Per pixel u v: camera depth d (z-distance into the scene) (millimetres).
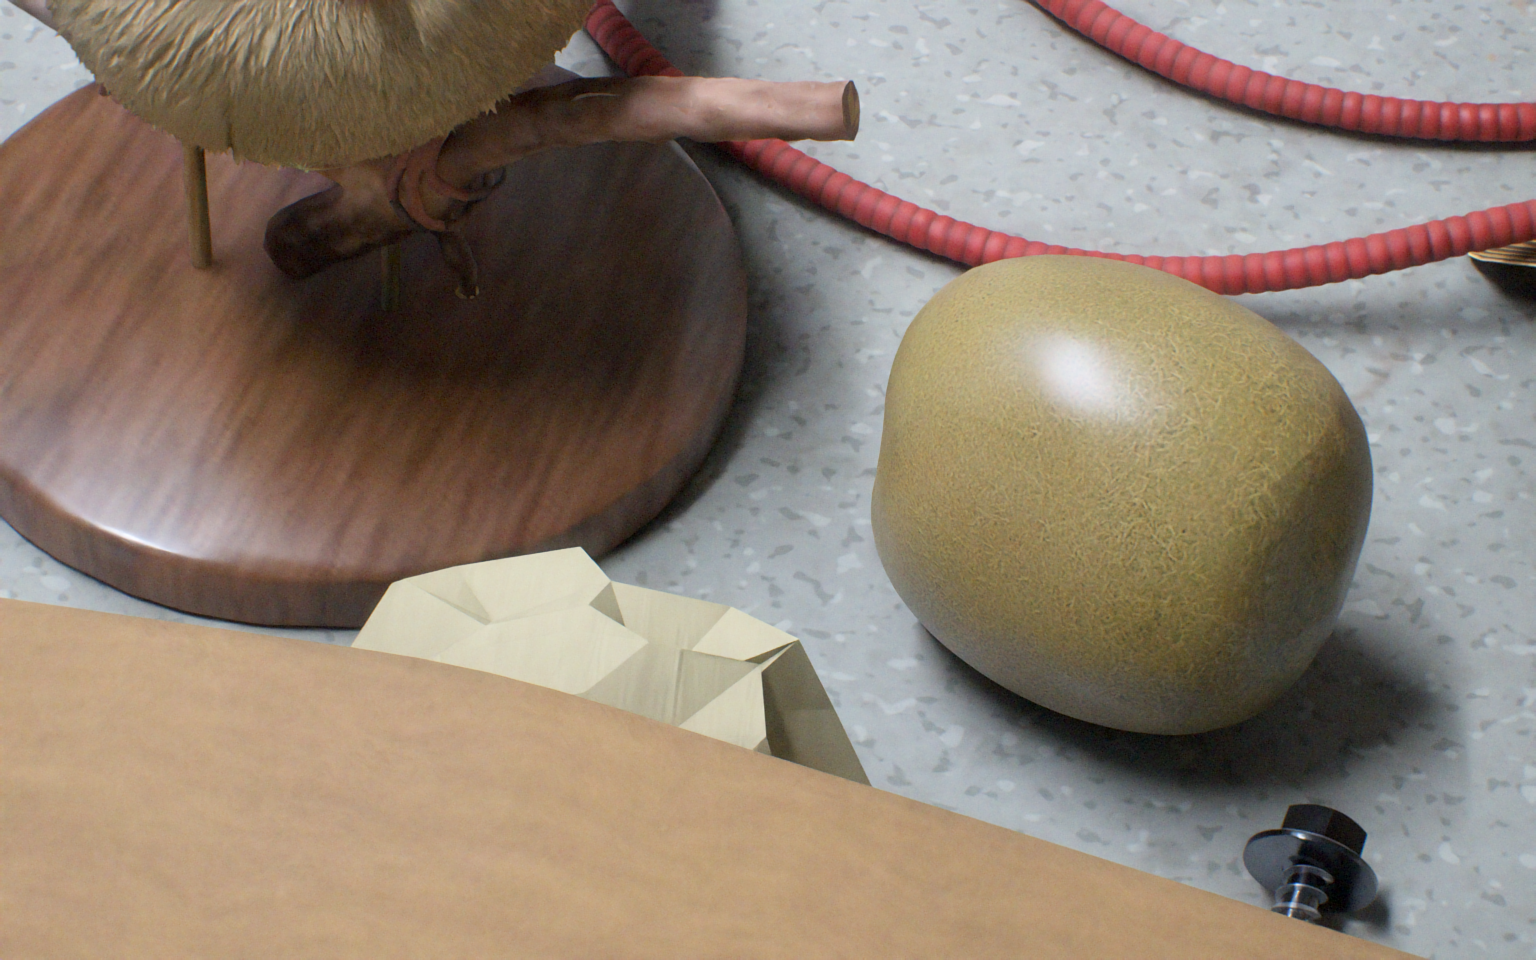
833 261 447
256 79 371
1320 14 483
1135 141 464
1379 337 442
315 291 428
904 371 381
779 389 432
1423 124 462
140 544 400
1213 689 376
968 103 468
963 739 397
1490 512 423
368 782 344
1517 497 425
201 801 345
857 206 448
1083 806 392
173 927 340
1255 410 367
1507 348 442
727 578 412
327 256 420
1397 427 432
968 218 453
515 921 338
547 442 413
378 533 403
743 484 421
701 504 419
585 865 341
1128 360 369
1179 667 373
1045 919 345
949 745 397
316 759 345
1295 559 371
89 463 408
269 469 408
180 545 400
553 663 358
